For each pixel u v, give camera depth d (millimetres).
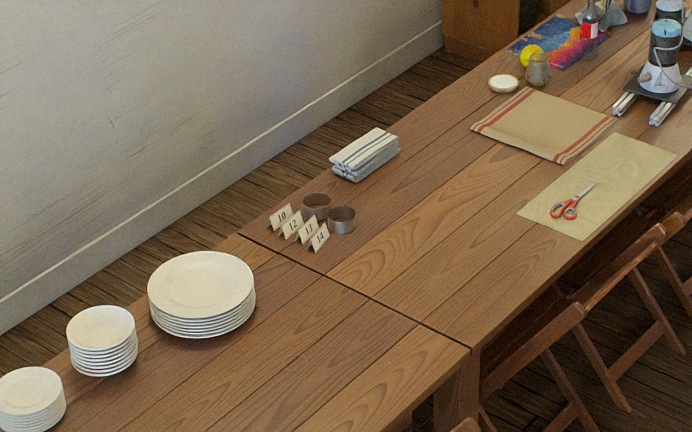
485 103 4316
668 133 4135
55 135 4524
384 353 3363
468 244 3712
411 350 3365
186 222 5146
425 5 5995
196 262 3549
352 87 5755
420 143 4134
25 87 4346
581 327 4222
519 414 4252
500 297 3522
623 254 3784
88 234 4821
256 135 5377
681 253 4894
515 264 3633
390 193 3922
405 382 3271
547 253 3668
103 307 3349
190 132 5057
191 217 5171
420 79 5967
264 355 3367
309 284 3591
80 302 4774
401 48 5942
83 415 3214
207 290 3463
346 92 5733
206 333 3393
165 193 5070
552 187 3919
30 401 3154
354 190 3940
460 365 3349
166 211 5090
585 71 4457
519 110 4259
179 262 3547
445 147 4112
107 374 3268
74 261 4794
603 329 4568
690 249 4912
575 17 4766
